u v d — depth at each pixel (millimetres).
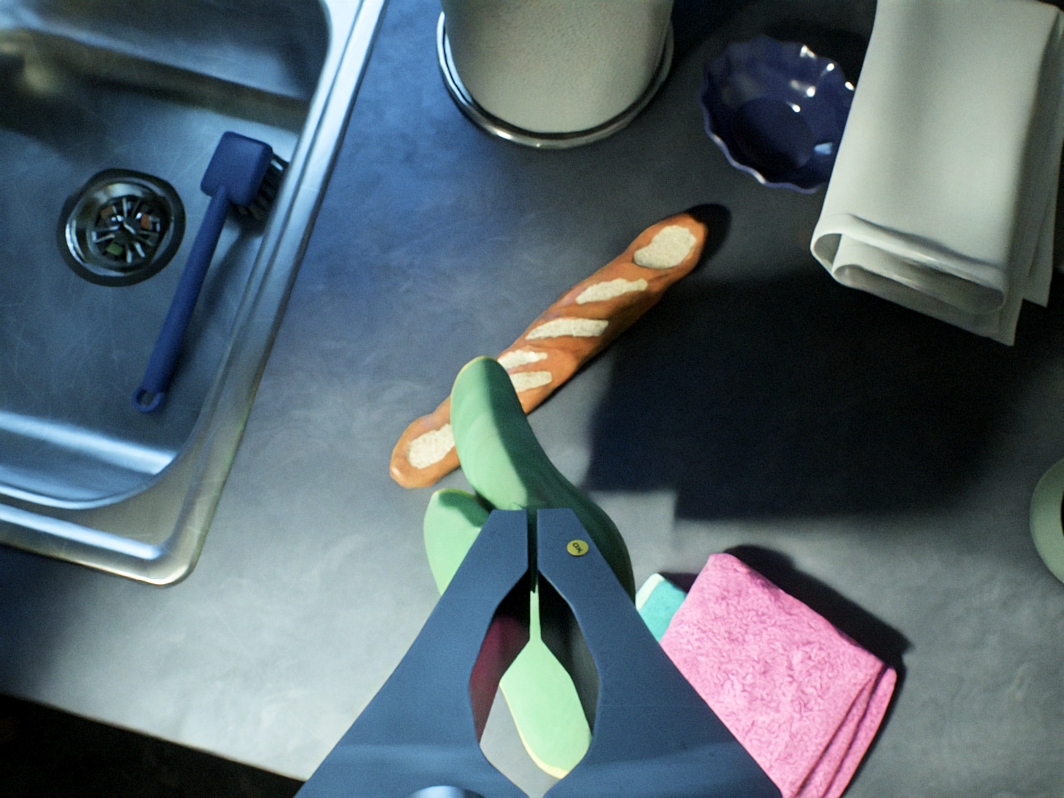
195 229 706
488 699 181
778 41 515
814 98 529
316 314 517
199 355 683
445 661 166
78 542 486
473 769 147
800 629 453
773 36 553
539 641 252
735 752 148
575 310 488
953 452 496
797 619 455
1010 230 422
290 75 701
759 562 484
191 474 500
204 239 665
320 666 475
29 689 473
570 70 464
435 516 296
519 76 474
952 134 451
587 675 173
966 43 481
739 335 512
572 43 440
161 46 711
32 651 478
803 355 509
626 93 513
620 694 159
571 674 190
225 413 501
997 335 435
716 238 525
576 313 487
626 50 464
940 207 428
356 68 547
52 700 472
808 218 527
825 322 513
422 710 157
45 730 1331
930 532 487
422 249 525
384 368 509
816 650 451
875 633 476
